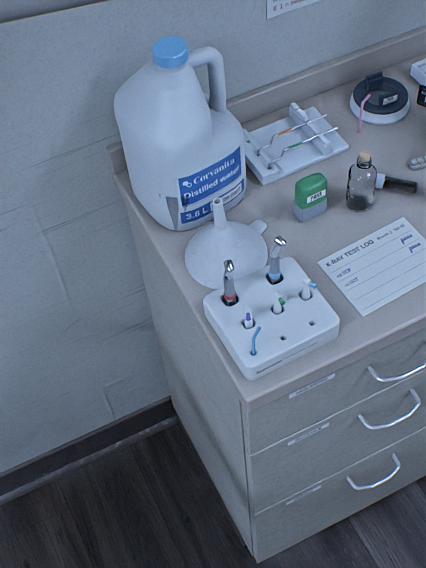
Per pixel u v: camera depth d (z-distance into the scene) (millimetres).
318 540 1725
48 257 1319
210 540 1742
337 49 1264
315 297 1023
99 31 1041
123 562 1727
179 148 1011
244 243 1077
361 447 1357
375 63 1303
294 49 1222
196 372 1296
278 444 1177
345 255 1102
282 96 1263
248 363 974
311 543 1722
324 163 1208
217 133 1059
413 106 1267
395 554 1693
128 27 1057
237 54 1178
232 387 1030
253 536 1489
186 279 1100
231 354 1015
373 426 1225
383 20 1261
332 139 1225
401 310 1045
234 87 1225
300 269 1051
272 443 1164
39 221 1249
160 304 1359
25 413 1633
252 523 1429
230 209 1168
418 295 1056
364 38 1272
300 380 1008
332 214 1148
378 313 1045
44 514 1804
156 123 1005
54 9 641
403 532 1720
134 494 1817
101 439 1837
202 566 1710
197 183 1076
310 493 1417
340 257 1101
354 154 1214
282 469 1263
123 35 1063
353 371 1104
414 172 1184
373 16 1245
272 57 1214
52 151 1156
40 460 1783
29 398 1599
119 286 1463
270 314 1013
